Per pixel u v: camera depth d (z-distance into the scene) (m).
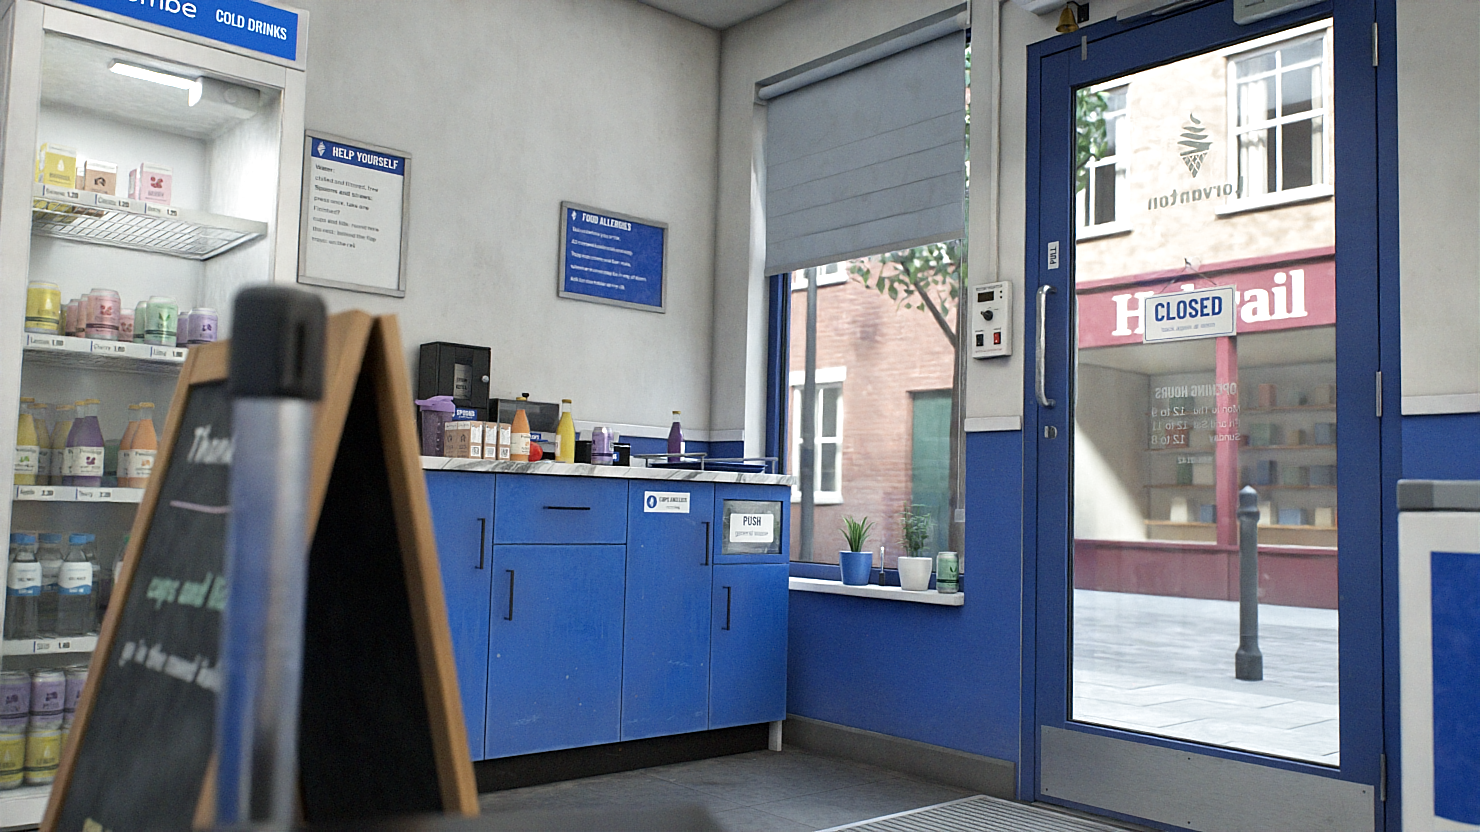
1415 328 2.593
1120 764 3.065
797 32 4.191
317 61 3.485
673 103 4.359
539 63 3.986
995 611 3.386
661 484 3.562
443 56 3.754
